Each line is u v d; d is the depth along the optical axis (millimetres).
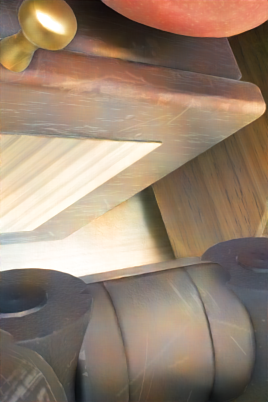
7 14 173
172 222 379
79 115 190
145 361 98
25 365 87
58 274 109
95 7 201
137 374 98
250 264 113
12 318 96
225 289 107
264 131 334
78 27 190
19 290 103
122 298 102
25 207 246
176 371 100
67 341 94
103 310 100
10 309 97
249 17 184
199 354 101
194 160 368
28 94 169
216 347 103
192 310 103
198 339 101
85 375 96
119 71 189
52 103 178
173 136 230
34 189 231
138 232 409
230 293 106
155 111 205
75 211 275
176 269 110
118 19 206
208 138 244
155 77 200
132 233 405
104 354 97
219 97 220
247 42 343
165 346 100
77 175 232
